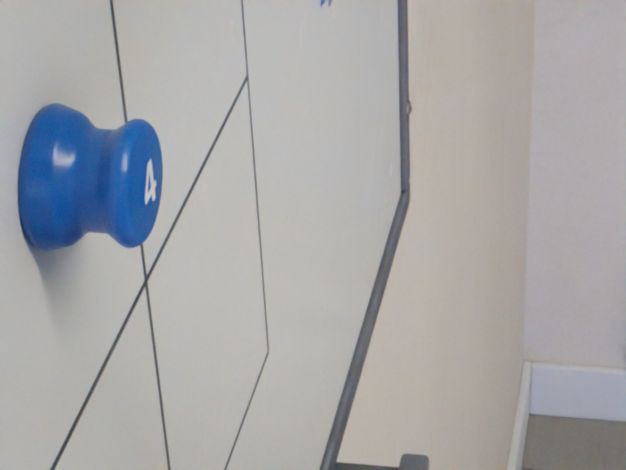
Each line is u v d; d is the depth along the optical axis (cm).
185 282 43.7
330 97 62.2
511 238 187.9
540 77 203.6
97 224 32.0
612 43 200.2
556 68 202.8
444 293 122.2
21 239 31.6
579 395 229.5
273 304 54.9
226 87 46.5
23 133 31.3
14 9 30.4
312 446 63.9
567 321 224.1
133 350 39.5
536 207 214.3
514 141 181.3
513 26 168.0
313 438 64.0
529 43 193.6
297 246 58.1
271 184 53.2
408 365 104.4
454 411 136.5
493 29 146.0
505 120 166.8
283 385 57.5
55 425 34.4
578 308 222.7
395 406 99.7
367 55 69.9
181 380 44.0
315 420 64.1
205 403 46.8
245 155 49.3
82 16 34.1
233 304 49.2
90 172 31.5
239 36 47.5
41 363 33.2
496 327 175.4
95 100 35.3
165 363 42.3
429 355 115.6
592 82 203.4
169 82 40.8
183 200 42.9
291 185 56.3
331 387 67.2
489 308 164.4
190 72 42.6
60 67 33.1
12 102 30.7
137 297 39.3
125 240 31.9
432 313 115.5
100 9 35.2
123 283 38.3
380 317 90.8
